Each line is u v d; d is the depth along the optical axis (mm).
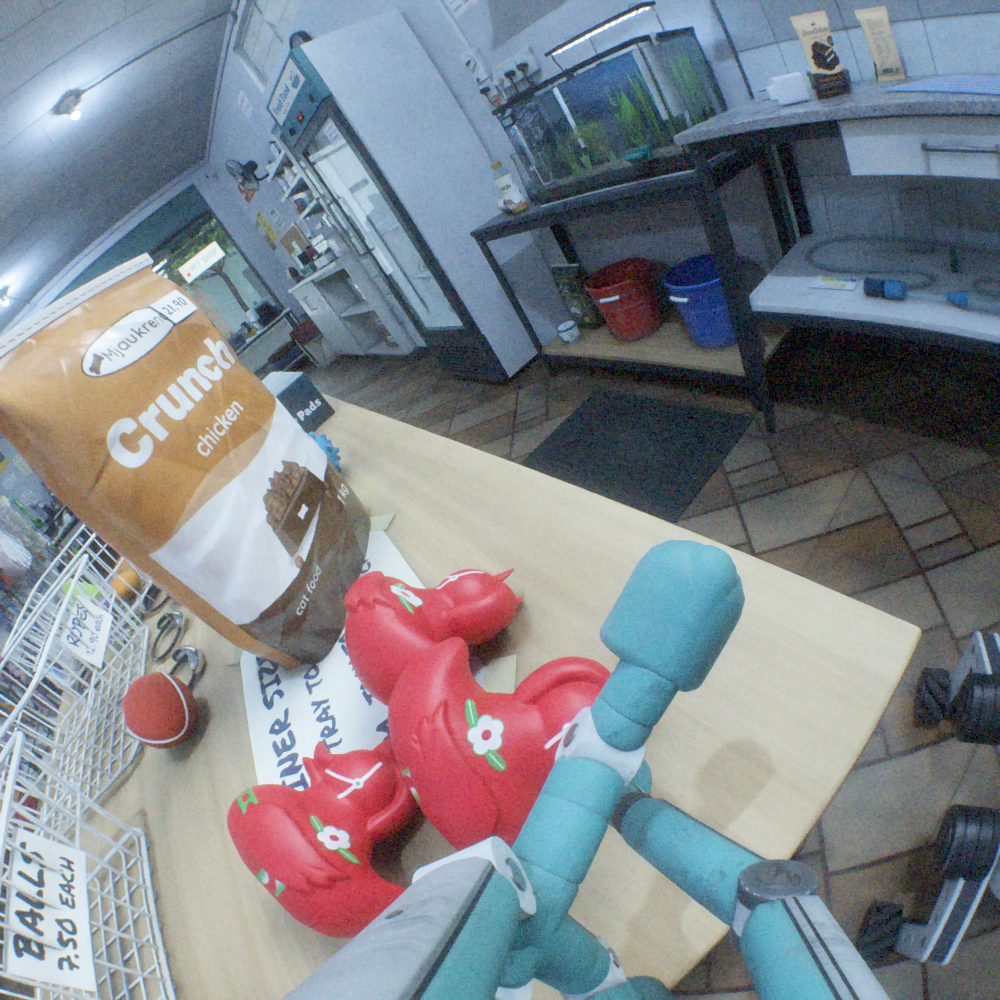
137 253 4373
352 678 293
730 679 184
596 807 74
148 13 1378
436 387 2771
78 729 294
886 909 414
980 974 281
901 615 774
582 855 69
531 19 1158
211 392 277
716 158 1000
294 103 1532
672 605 81
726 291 1147
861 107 491
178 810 278
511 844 143
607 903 143
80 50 1257
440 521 368
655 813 96
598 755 80
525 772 155
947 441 937
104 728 414
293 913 143
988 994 249
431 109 1636
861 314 815
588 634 237
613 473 1510
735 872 66
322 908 140
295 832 154
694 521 1229
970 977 288
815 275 990
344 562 354
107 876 255
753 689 176
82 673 532
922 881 449
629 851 155
